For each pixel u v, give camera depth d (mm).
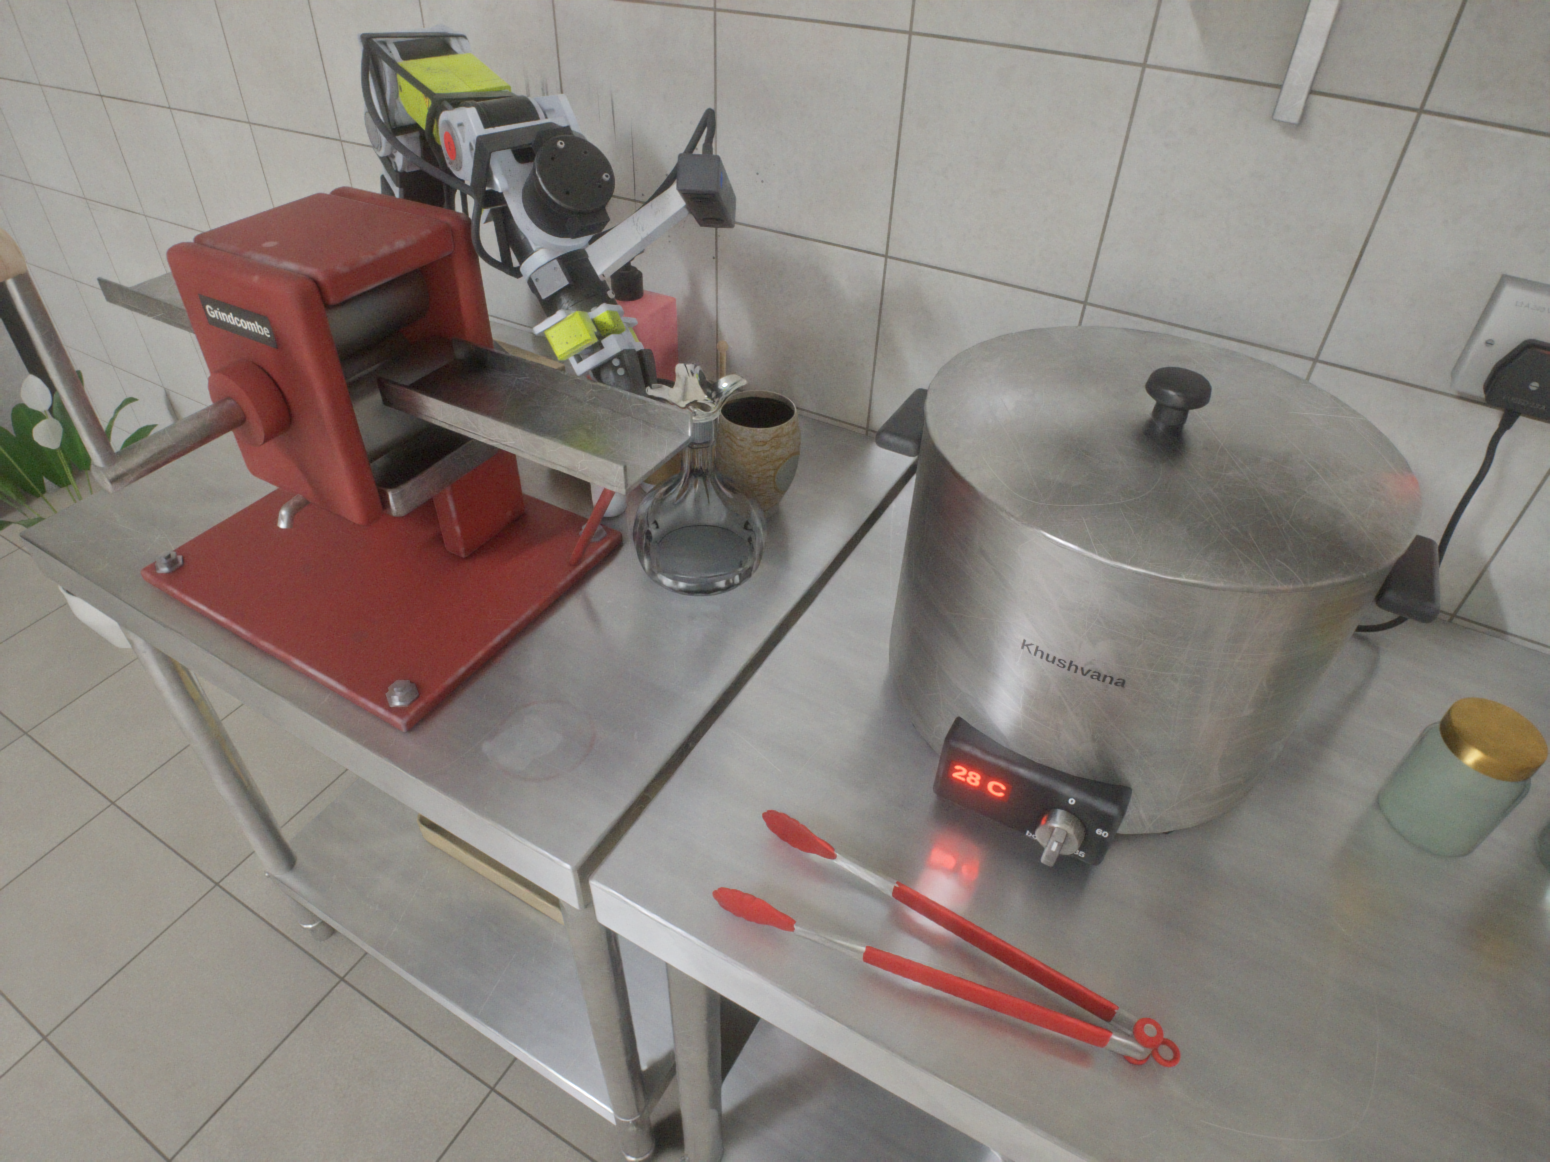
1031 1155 491
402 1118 1176
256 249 614
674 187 671
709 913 568
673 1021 736
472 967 1140
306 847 1265
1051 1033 514
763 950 550
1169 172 723
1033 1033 514
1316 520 484
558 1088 1214
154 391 1899
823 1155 985
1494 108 593
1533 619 767
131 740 1647
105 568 807
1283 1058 502
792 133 868
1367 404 743
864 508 905
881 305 925
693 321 1060
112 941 1346
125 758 1614
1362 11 602
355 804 1324
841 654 747
